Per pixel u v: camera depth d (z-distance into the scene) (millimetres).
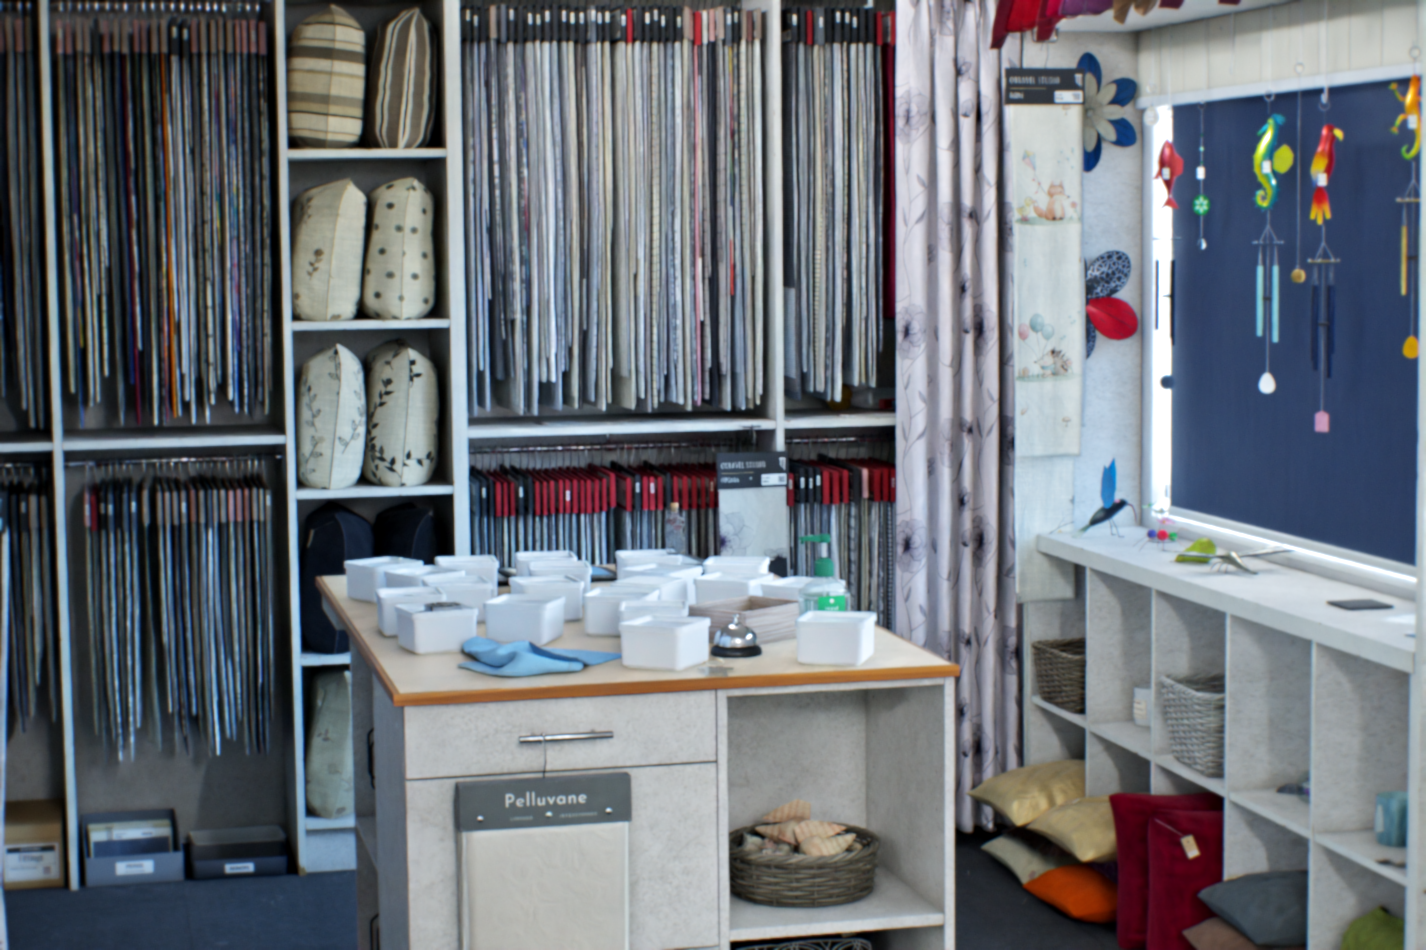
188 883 6458
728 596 4733
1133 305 6599
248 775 6920
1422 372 4584
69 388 6721
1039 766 6476
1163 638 5823
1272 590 5457
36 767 6788
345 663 6878
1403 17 5206
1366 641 4823
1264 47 5831
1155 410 6566
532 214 6567
